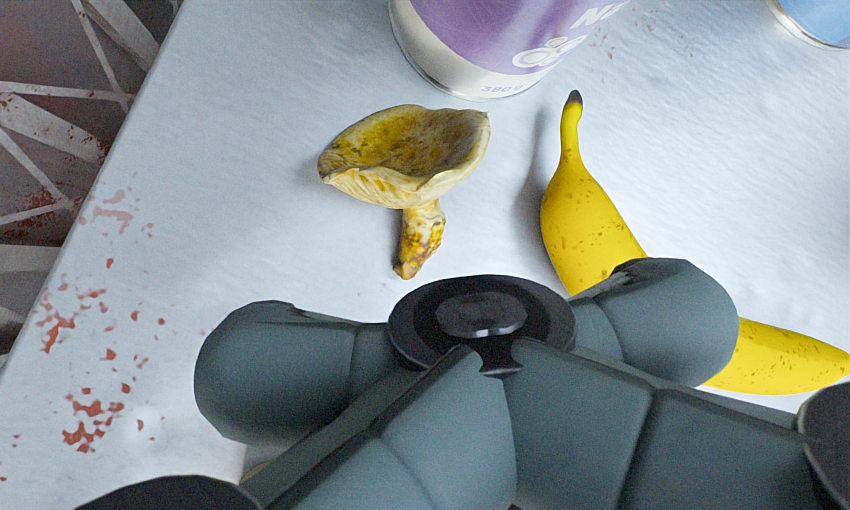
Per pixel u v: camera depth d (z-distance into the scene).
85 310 0.159
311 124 0.174
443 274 0.185
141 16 0.418
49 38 0.328
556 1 0.116
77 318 0.159
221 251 0.168
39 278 0.439
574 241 0.167
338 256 0.177
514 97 0.191
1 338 0.422
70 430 0.159
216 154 0.167
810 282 0.223
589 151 0.198
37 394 0.156
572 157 0.176
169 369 0.165
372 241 0.179
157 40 0.458
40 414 0.157
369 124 0.173
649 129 0.204
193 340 0.166
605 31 0.199
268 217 0.171
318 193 0.175
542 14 0.122
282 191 0.172
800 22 0.213
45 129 0.328
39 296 0.157
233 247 0.169
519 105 0.191
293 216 0.173
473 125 0.146
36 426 0.156
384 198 0.145
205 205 0.167
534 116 0.193
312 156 0.174
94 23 0.365
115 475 0.162
